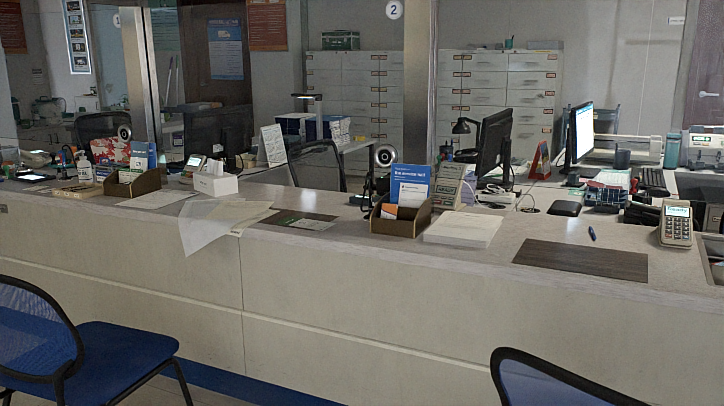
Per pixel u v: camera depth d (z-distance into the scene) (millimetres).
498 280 1714
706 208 3045
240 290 2180
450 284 1786
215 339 2286
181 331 2362
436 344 1861
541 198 2501
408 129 2036
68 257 2591
